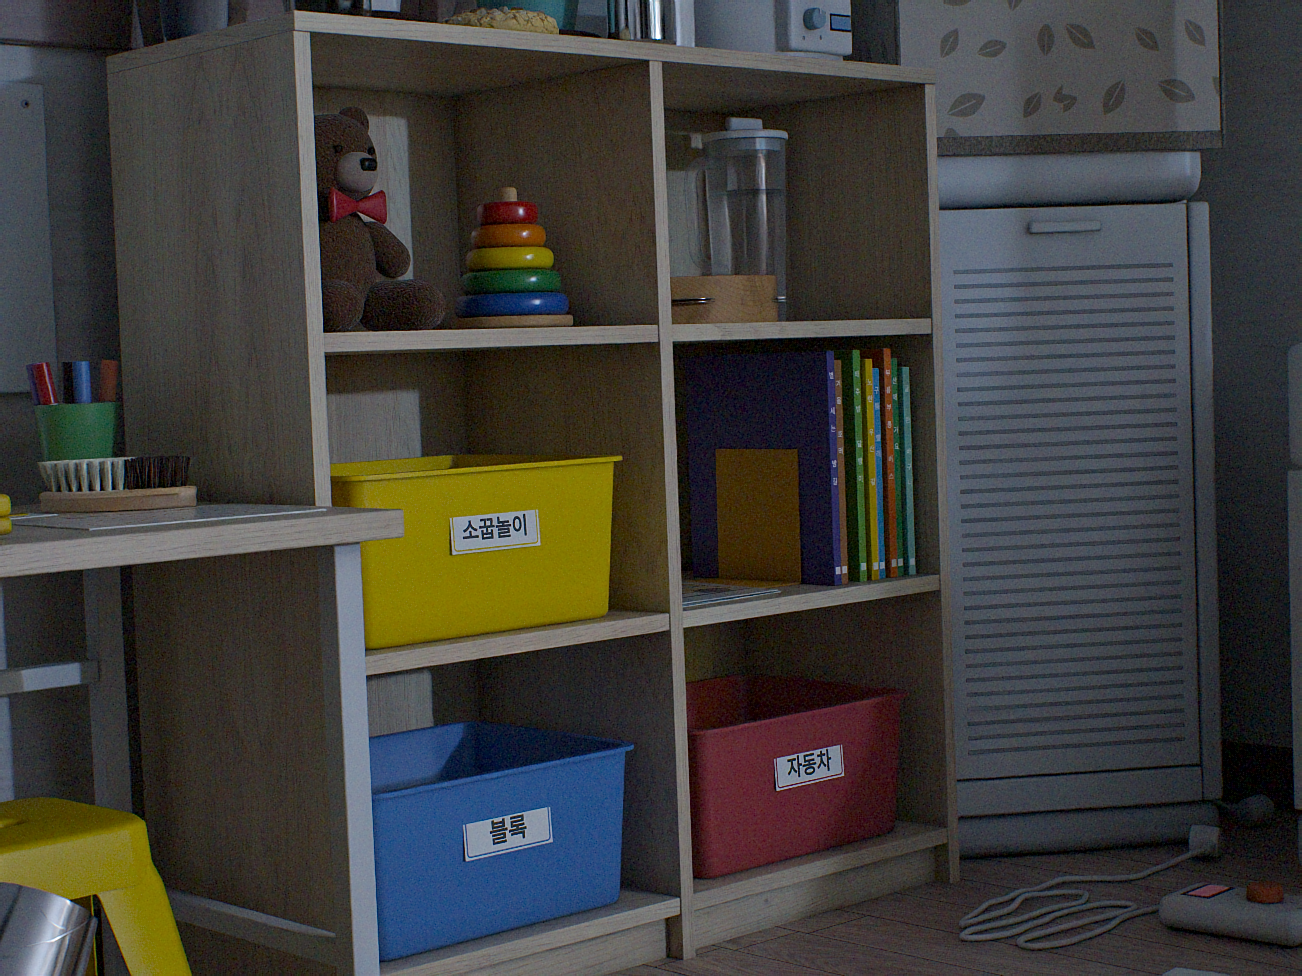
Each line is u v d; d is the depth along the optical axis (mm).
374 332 1890
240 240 1905
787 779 2266
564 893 2075
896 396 2382
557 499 2055
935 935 2198
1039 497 2495
